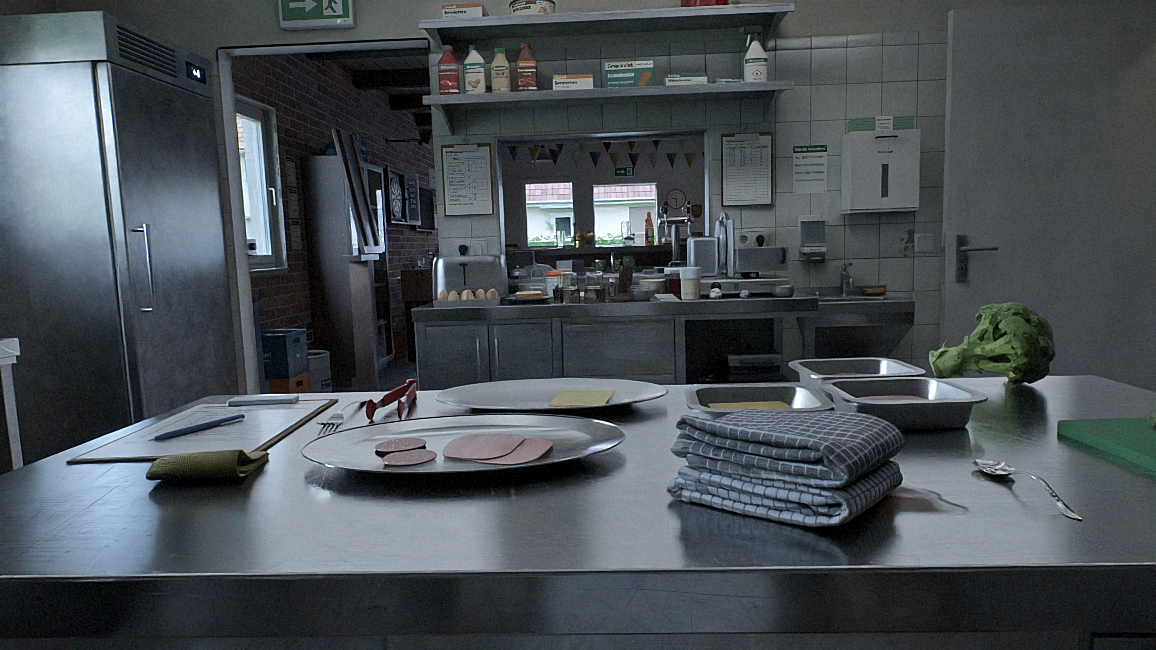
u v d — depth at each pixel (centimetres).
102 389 271.9
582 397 110.8
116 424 273.3
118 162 261.9
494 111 324.0
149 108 280.0
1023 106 301.5
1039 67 299.6
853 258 324.8
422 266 764.8
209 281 318.9
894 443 65.7
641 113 321.3
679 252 521.0
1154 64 299.0
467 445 86.4
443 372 280.8
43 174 263.2
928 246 321.3
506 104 314.5
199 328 310.1
